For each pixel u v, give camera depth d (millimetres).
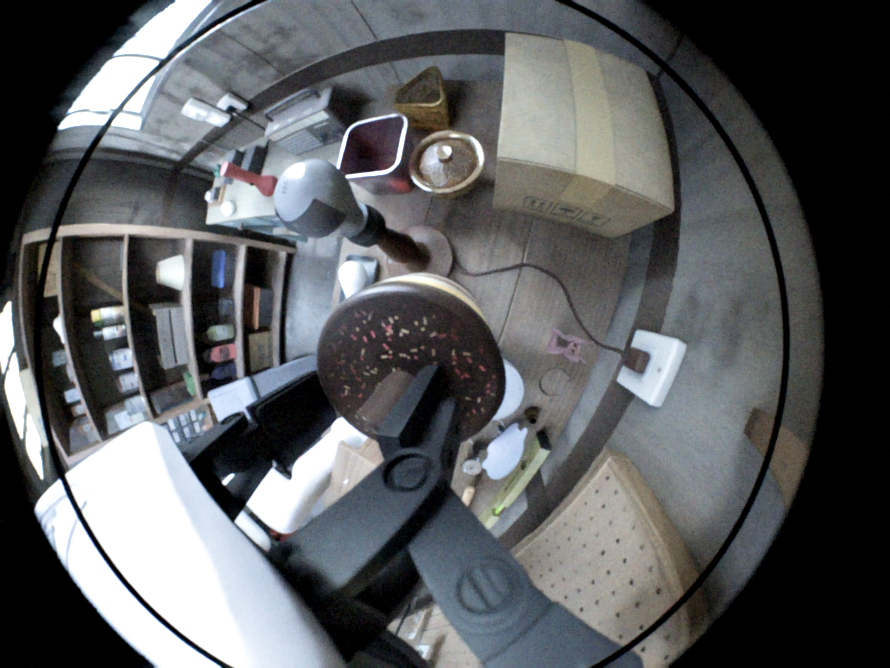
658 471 119
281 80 270
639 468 148
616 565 86
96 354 470
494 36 139
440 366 74
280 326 1606
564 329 330
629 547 87
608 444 220
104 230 287
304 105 309
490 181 317
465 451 444
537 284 332
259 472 62
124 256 431
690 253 123
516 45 114
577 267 301
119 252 510
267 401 70
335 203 119
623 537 101
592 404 296
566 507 206
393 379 73
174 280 785
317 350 85
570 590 110
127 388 584
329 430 579
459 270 367
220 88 222
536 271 328
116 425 594
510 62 130
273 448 69
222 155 618
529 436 388
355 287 400
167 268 728
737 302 60
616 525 118
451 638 206
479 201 333
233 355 1304
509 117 162
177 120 265
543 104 142
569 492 256
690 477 77
